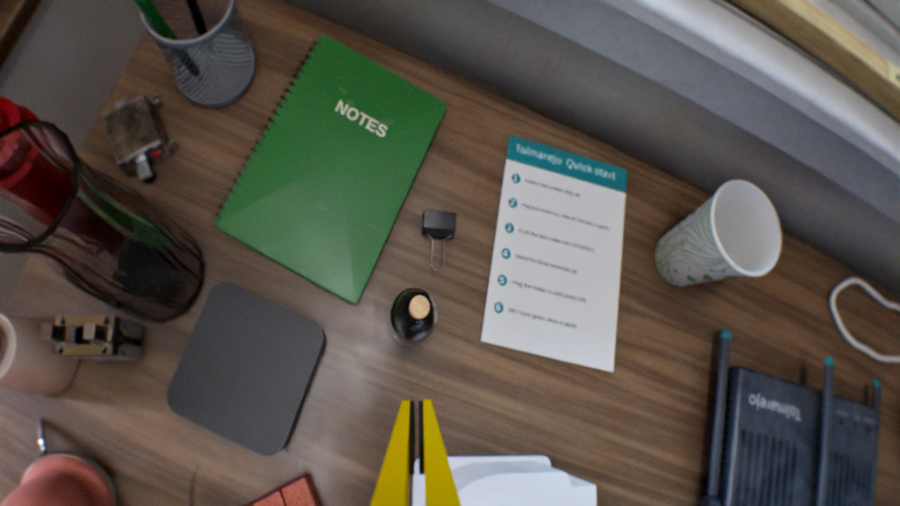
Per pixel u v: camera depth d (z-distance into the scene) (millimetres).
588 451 449
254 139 465
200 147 454
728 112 431
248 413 382
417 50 541
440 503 134
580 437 451
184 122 457
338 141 466
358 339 438
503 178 498
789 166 480
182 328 415
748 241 446
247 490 394
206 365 385
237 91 462
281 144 456
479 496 353
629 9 348
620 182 519
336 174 458
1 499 353
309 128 464
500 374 452
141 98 425
